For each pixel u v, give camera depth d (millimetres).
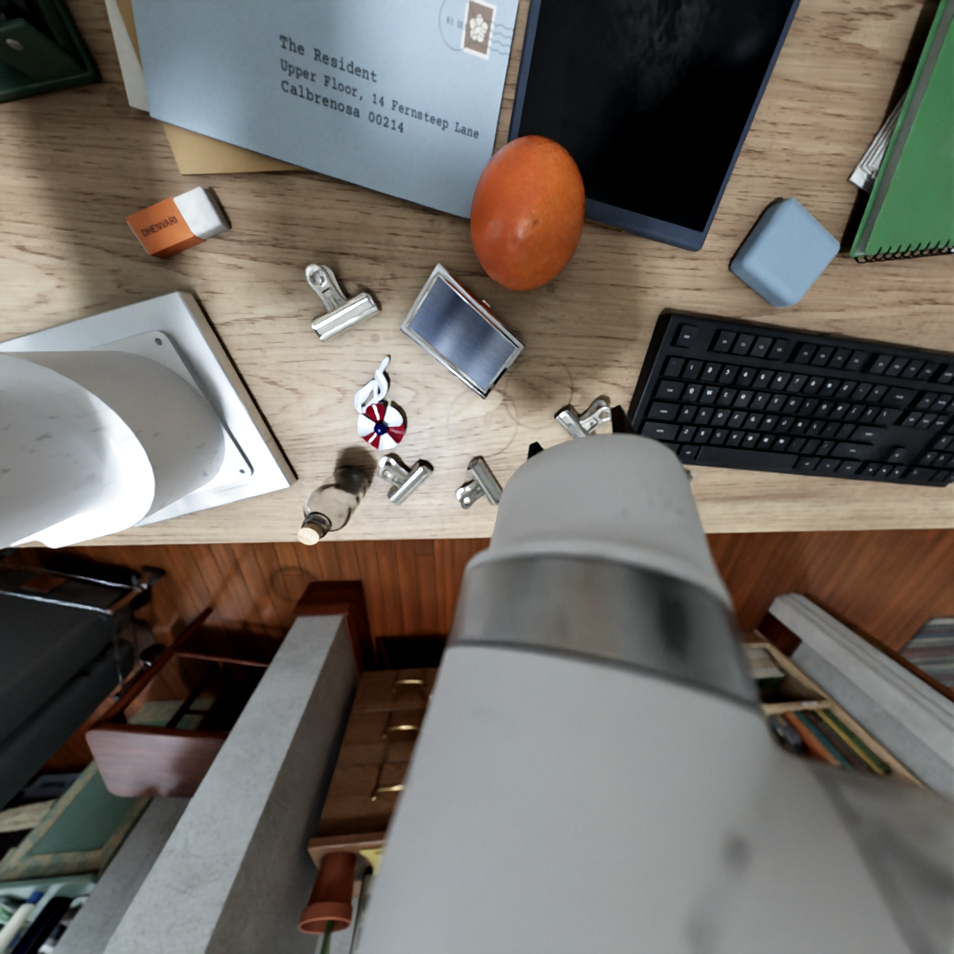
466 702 58
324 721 989
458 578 1350
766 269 238
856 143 226
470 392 282
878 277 266
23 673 837
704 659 53
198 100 187
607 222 229
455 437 300
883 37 203
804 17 197
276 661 988
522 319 260
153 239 211
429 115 197
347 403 278
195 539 327
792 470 332
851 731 1259
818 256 237
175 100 185
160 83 182
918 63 199
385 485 317
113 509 210
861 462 326
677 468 92
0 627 887
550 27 184
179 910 553
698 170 218
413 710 1134
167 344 230
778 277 241
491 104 196
